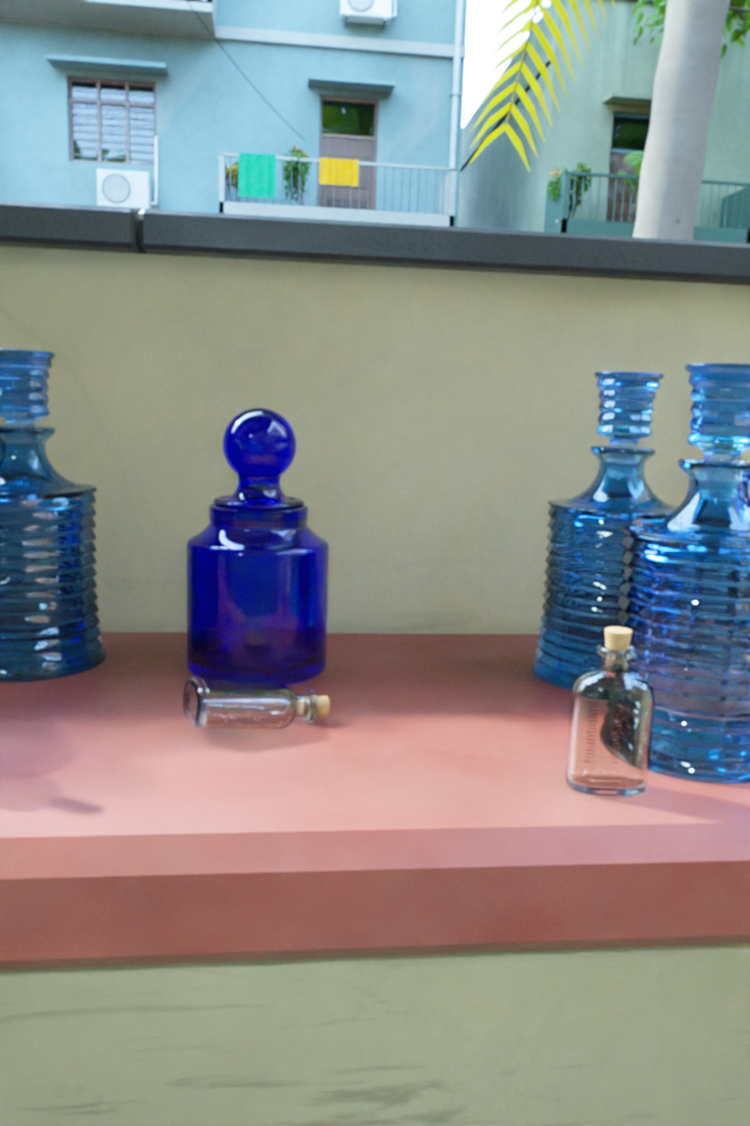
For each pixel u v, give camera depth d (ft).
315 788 1.676
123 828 1.496
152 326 2.634
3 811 1.542
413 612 2.877
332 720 2.037
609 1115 1.816
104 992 1.647
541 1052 1.773
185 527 2.749
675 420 2.860
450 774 1.761
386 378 2.736
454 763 1.816
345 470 2.772
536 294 2.741
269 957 1.527
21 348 2.605
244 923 1.476
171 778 1.698
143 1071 1.684
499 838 1.536
